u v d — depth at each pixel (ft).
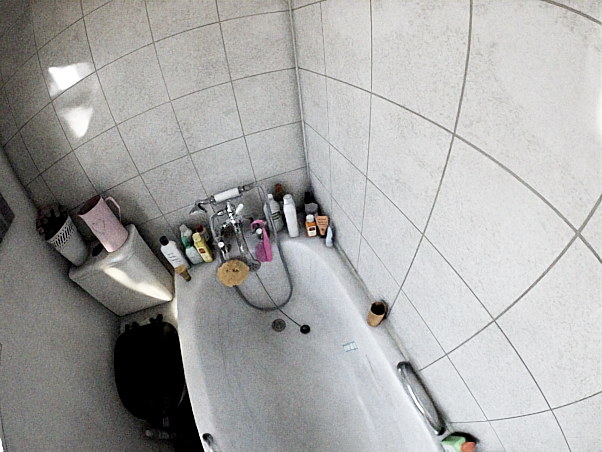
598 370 0.285
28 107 1.022
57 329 1.558
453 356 1.330
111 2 0.950
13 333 0.810
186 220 3.004
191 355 2.211
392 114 1.245
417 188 1.289
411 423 1.689
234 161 2.760
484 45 0.541
